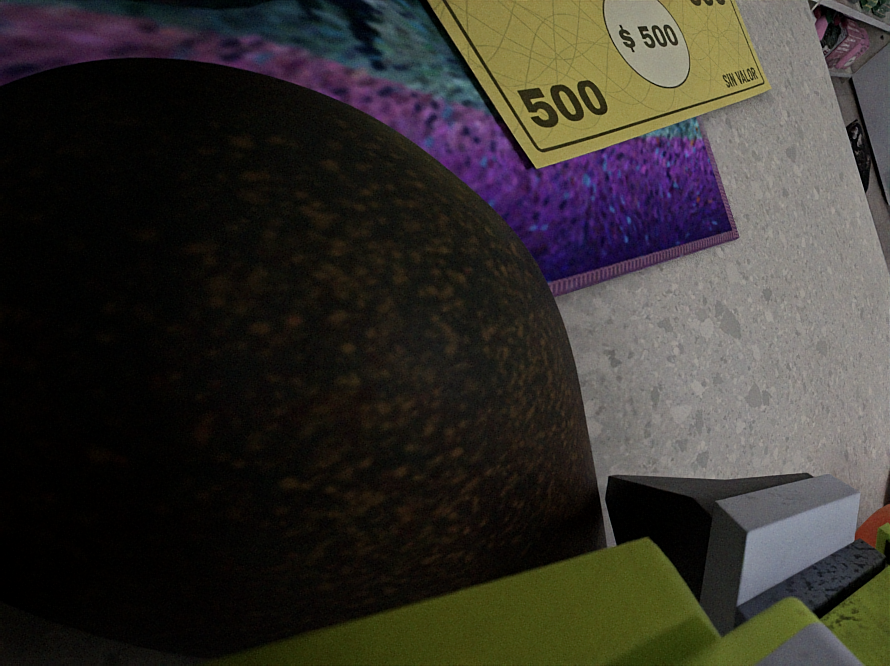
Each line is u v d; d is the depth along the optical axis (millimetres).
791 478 89
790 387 201
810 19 288
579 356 119
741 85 201
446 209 53
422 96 96
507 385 57
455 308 50
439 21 101
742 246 187
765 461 178
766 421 182
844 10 1451
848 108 2367
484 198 103
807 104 264
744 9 220
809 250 237
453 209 54
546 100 119
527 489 62
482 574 59
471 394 52
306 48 82
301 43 81
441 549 52
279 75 78
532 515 64
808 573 67
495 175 106
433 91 98
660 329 143
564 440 71
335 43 85
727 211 179
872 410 273
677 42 169
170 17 69
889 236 2605
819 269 243
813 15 1466
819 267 243
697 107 172
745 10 220
